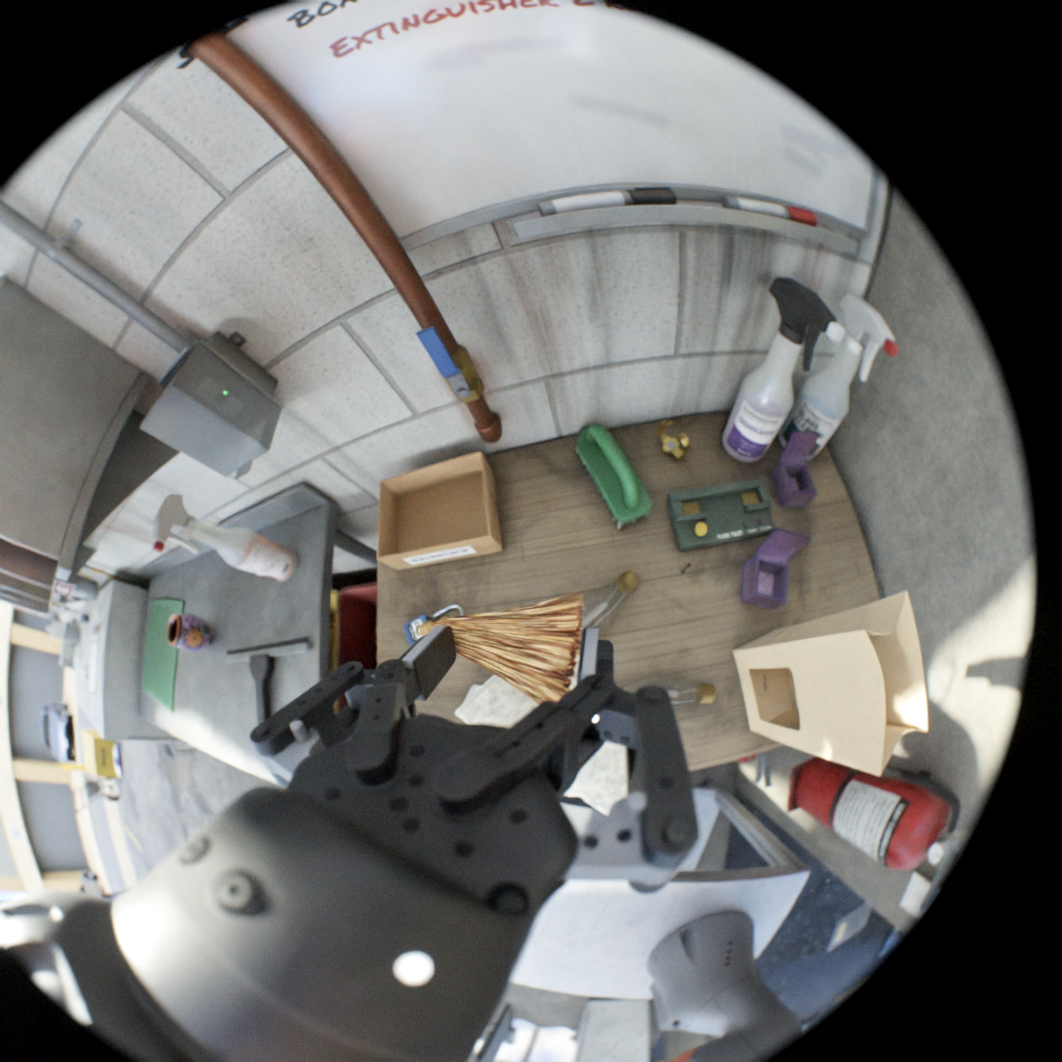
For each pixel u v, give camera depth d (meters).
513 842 0.054
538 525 0.507
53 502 0.185
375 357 0.372
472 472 0.561
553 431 0.527
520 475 0.543
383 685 0.113
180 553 0.865
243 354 0.318
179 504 0.444
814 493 0.291
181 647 0.657
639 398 0.434
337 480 0.640
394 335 0.342
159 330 0.221
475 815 0.062
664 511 0.431
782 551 0.292
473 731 0.092
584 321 0.317
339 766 0.083
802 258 0.114
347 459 0.578
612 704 0.094
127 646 0.943
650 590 0.413
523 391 0.441
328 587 0.644
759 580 0.342
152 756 2.364
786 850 0.285
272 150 0.097
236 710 0.642
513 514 0.529
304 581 0.647
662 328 0.303
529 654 0.141
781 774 0.502
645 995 0.200
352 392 0.427
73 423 0.198
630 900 0.346
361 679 0.135
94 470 0.236
